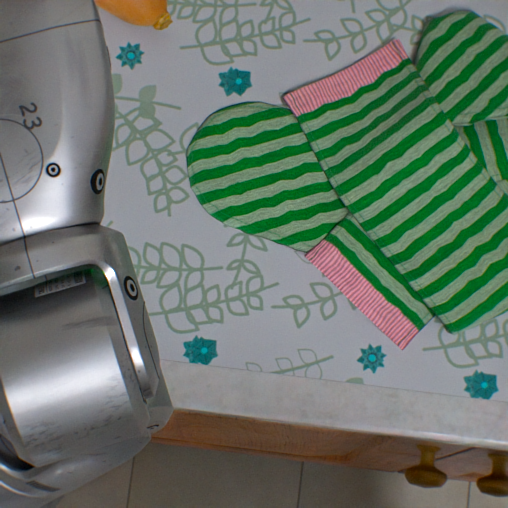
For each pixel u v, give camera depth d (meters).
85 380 0.451
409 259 0.894
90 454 0.502
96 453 0.502
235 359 0.898
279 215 0.909
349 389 0.896
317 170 0.915
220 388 0.895
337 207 0.911
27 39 0.465
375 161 0.896
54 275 0.504
